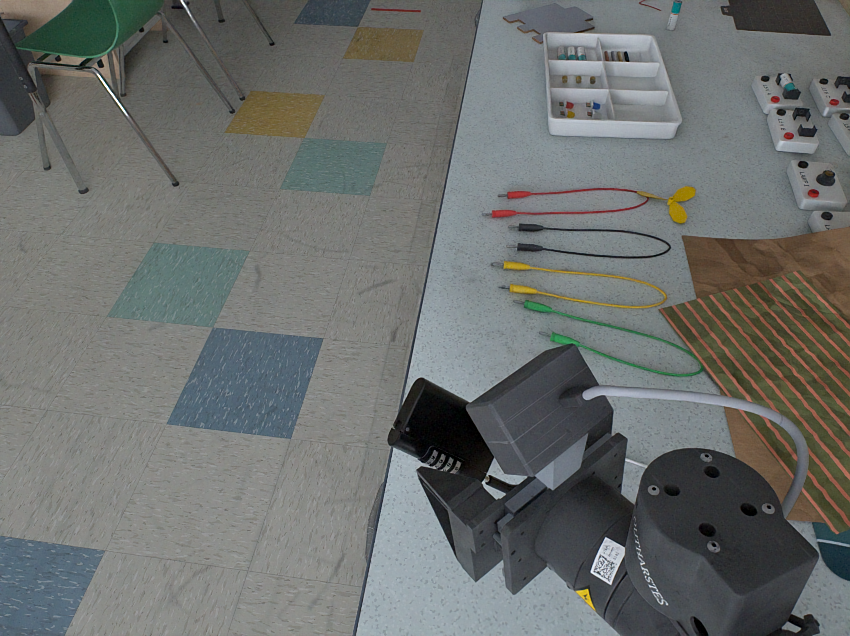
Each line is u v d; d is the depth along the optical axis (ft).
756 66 3.456
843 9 3.910
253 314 5.681
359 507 4.448
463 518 1.208
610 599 1.131
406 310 5.681
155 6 6.555
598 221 2.617
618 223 2.607
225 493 4.536
